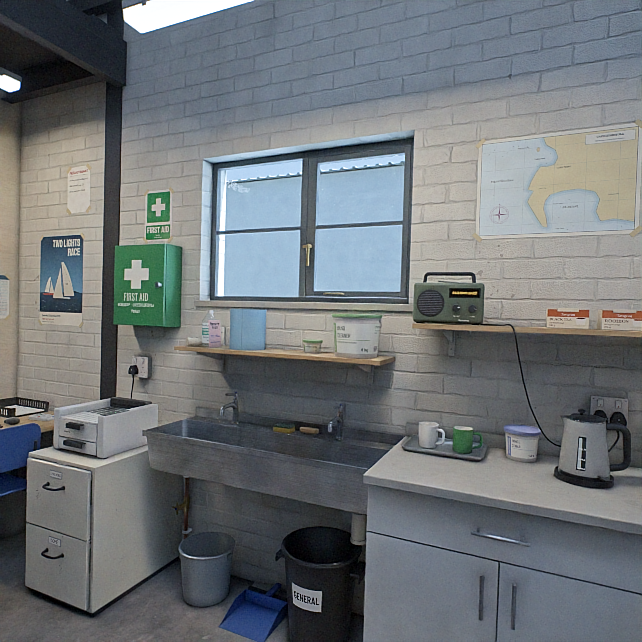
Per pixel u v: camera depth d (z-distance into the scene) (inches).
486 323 78.75
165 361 107.91
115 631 81.95
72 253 120.46
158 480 98.78
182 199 105.47
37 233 126.13
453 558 59.64
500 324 72.81
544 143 74.85
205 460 84.12
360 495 71.98
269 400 96.45
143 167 110.23
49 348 124.49
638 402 69.91
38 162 125.73
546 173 74.76
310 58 91.95
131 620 84.96
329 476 73.87
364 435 87.29
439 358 82.03
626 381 70.52
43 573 89.00
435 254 82.18
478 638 58.45
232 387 100.24
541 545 55.40
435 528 60.56
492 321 78.35
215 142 101.57
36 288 126.48
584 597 53.59
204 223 104.26
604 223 71.51
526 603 56.13
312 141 91.91
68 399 121.58
